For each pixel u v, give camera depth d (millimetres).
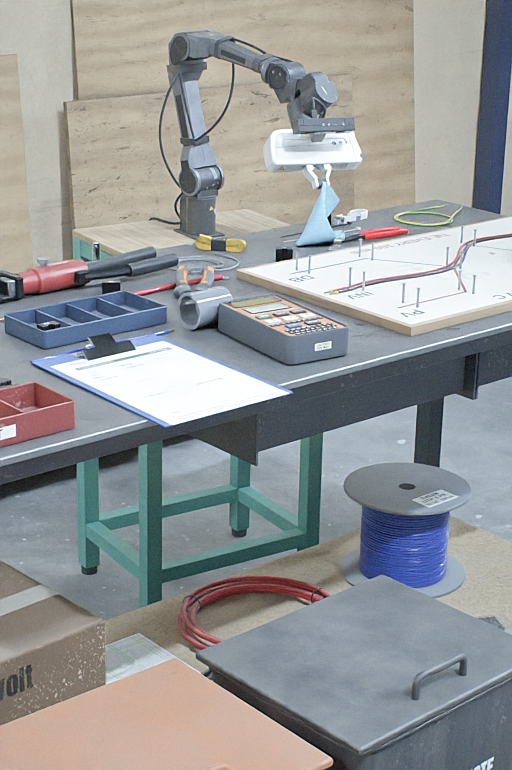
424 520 3130
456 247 2951
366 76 5502
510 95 6114
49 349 2343
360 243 2855
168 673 2123
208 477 4198
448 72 5841
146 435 2105
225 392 2163
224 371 2249
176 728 1990
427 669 2076
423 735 2060
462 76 5899
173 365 2268
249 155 5187
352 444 4458
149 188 4937
